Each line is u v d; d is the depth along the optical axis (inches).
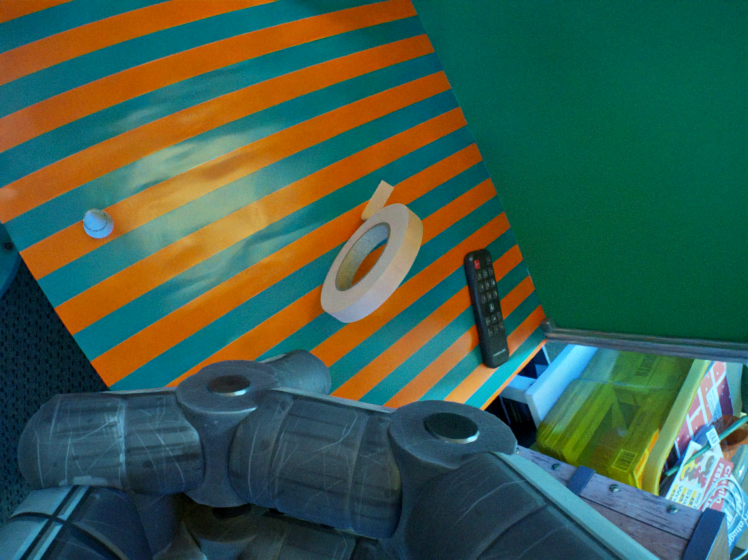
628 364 33.28
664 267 17.36
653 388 27.60
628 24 13.36
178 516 2.25
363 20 18.58
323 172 17.40
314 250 17.13
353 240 17.14
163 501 2.08
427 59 20.61
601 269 20.17
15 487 32.77
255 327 15.76
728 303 15.68
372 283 13.21
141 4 13.46
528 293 24.37
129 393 2.10
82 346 12.57
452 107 21.43
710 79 12.25
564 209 20.08
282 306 16.36
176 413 2.04
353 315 14.00
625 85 14.69
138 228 13.59
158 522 2.05
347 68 18.09
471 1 17.64
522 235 23.22
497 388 22.83
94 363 12.75
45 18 11.75
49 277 12.08
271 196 16.18
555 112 17.66
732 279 15.08
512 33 17.08
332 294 15.45
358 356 18.15
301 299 16.79
